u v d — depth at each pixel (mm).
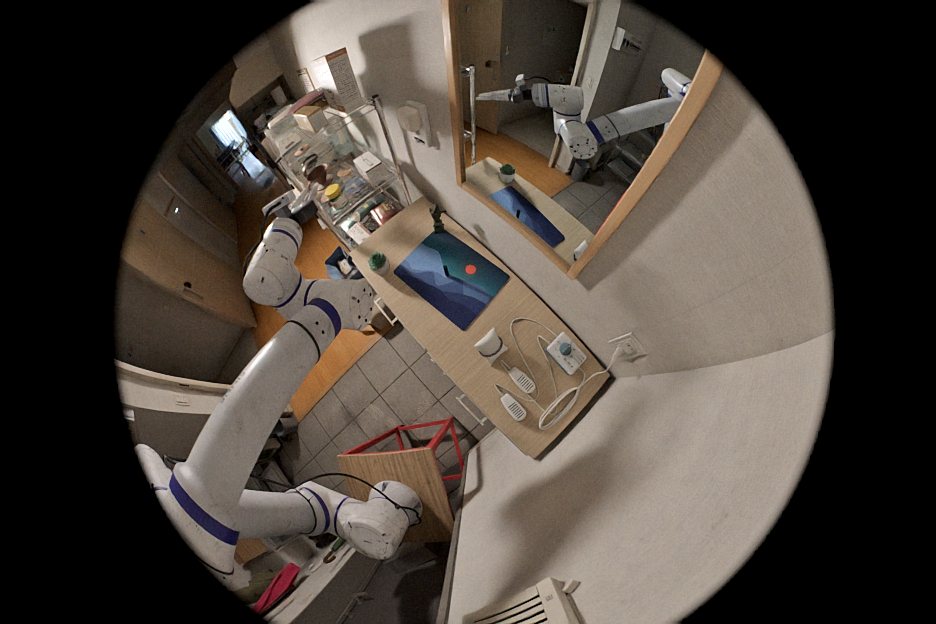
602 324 579
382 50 253
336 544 802
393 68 314
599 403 667
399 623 247
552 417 676
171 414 334
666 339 392
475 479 925
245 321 1546
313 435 1524
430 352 724
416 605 352
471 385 702
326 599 307
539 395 692
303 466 1451
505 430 670
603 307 527
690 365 357
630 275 383
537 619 103
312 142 817
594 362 710
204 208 1200
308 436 1520
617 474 335
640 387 519
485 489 750
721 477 122
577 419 707
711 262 205
